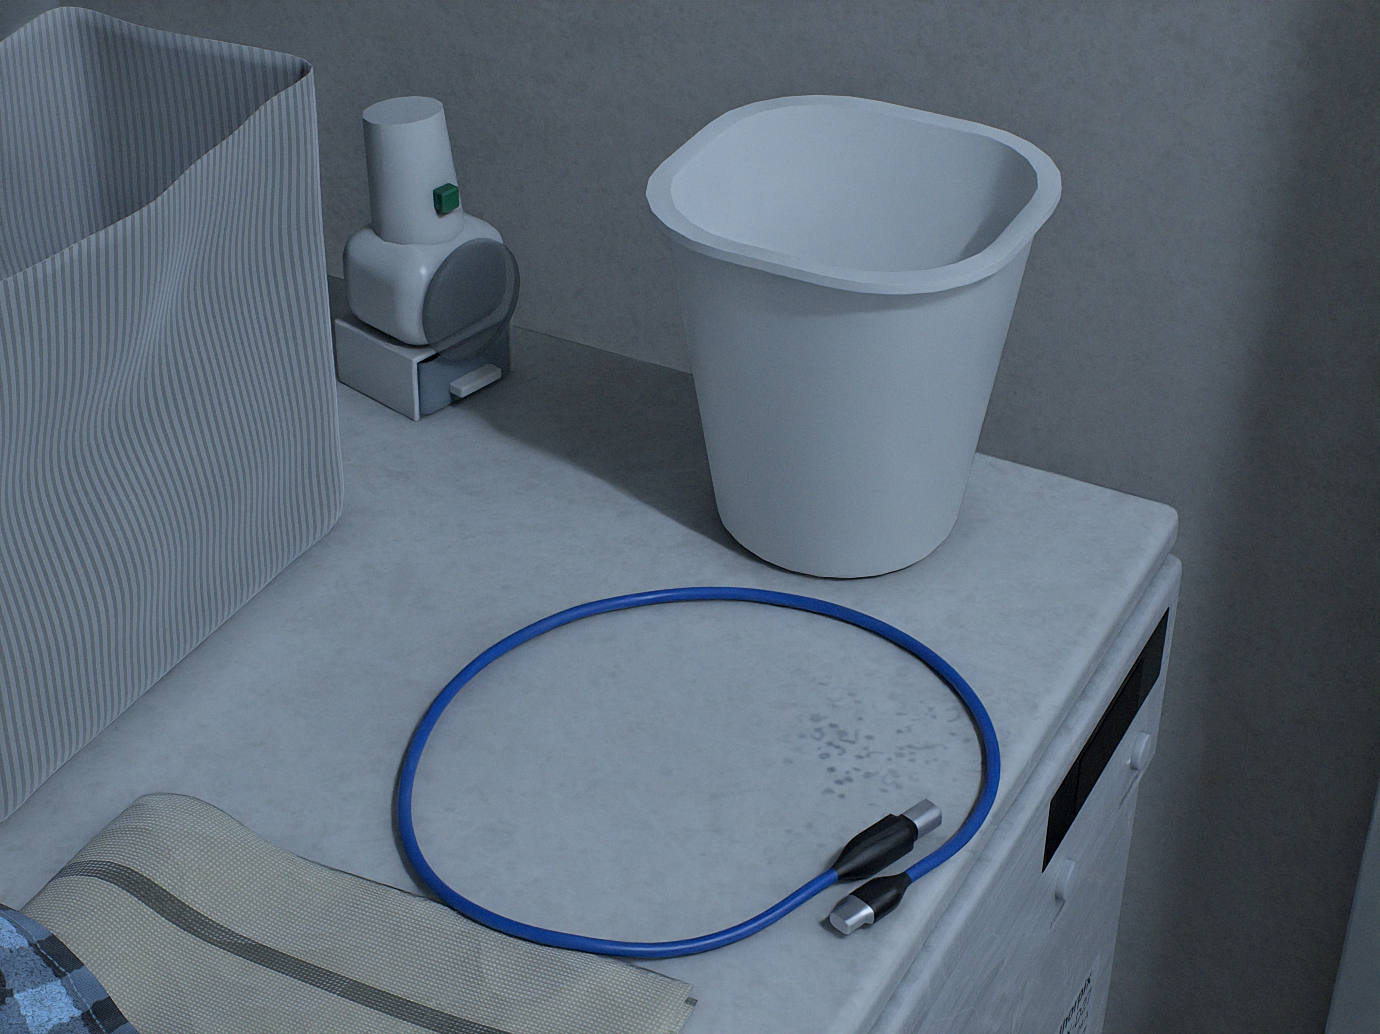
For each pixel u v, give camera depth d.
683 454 1.070
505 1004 0.792
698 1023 0.796
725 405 0.960
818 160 1.015
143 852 0.829
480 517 1.028
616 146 1.277
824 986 0.810
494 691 0.934
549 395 1.108
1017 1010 1.023
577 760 0.902
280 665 0.945
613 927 0.831
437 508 1.033
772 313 0.918
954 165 0.995
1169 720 1.298
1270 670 1.254
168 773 0.893
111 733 0.911
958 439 0.968
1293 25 1.082
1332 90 1.089
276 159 0.908
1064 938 1.070
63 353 0.822
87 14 0.955
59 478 0.854
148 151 0.975
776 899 0.844
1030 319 1.216
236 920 0.821
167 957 0.807
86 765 0.896
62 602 0.861
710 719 0.922
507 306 1.086
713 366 0.953
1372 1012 1.240
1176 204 1.150
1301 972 1.341
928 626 0.971
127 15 1.384
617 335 1.338
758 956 0.821
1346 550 1.200
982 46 1.155
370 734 0.912
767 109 1.001
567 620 0.964
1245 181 1.129
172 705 0.924
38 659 0.855
